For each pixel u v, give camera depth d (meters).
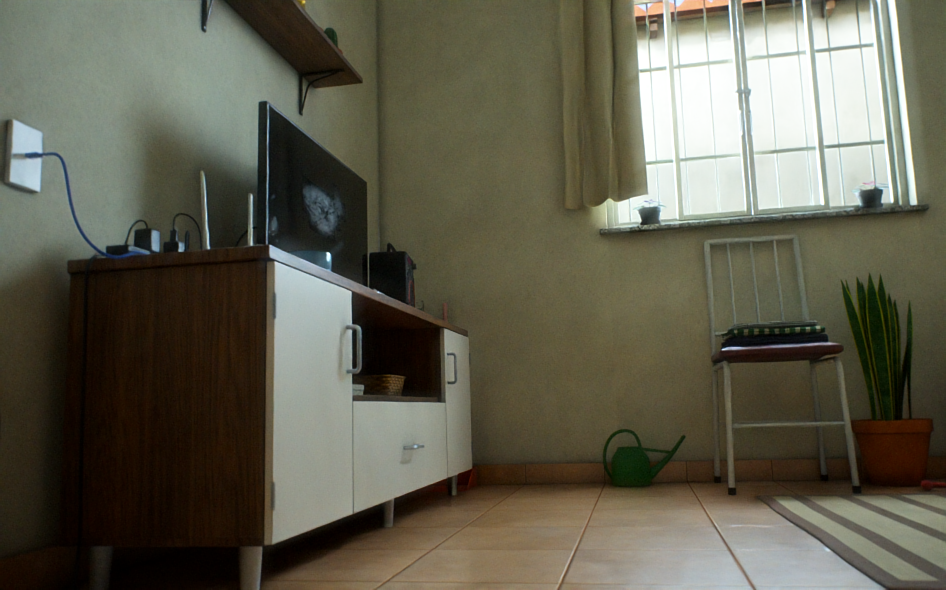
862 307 2.835
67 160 1.515
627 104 3.111
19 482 1.353
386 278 2.732
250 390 1.338
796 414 2.954
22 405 1.370
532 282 3.223
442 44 3.446
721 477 2.968
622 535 1.805
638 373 3.090
